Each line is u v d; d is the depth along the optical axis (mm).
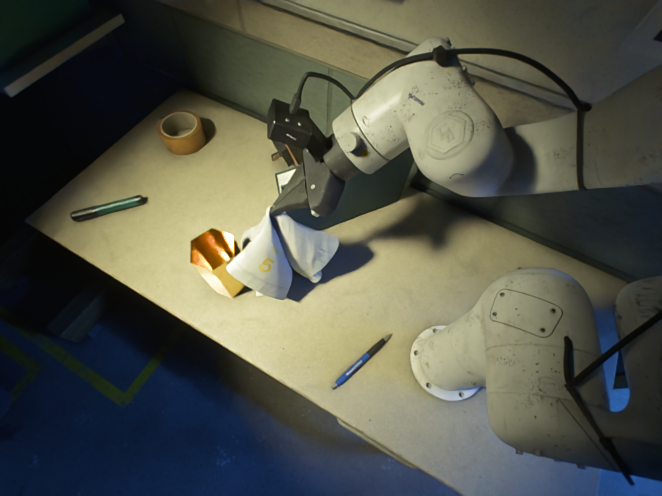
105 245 660
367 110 329
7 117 1662
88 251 653
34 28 678
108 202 707
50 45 708
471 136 257
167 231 678
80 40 722
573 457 253
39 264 1714
